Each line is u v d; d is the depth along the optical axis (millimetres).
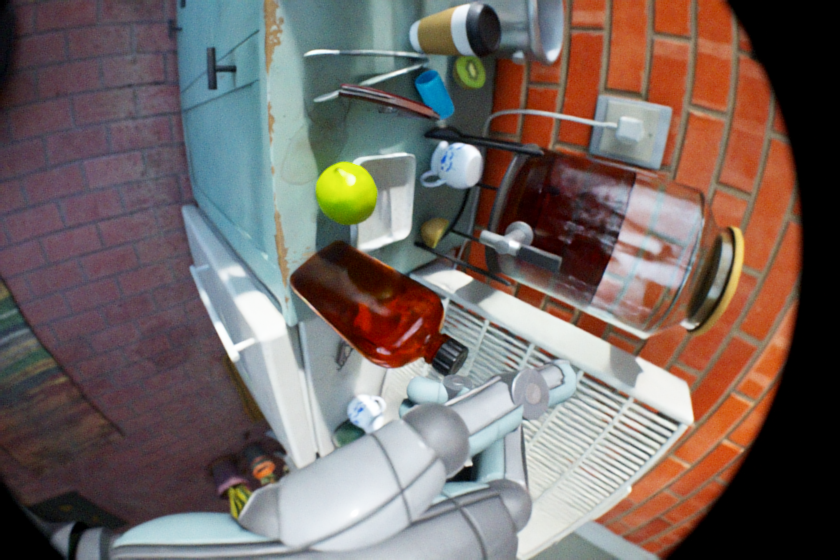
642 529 361
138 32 634
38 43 439
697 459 288
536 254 245
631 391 258
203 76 473
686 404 218
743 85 180
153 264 939
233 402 1414
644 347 387
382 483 60
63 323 742
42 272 658
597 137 378
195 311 1115
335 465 67
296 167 295
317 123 292
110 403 931
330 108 295
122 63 644
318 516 53
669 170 312
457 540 51
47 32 445
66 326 752
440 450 72
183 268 1025
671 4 217
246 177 408
